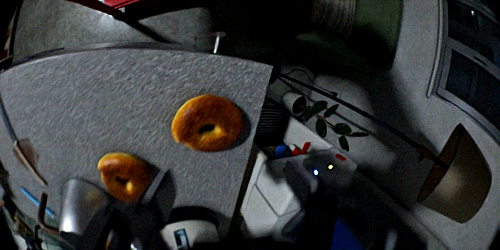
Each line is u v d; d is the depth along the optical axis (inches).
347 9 26.68
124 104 6.96
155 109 8.01
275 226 13.95
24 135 2.76
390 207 2.06
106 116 6.62
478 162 5.31
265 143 27.54
